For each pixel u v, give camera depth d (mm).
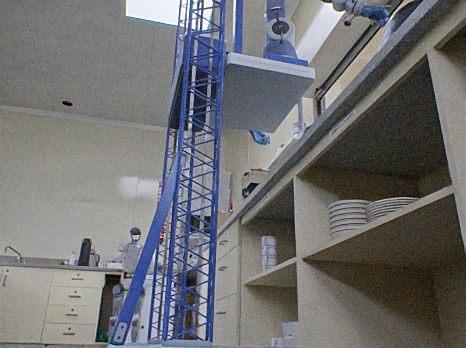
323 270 1512
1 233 4870
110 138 5645
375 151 1521
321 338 1418
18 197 5066
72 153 5436
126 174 5513
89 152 5498
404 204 1116
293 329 1525
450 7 866
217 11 3770
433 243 1224
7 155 5219
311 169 1659
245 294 2208
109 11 3802
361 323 1473
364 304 1502
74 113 5558
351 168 1675
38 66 4606
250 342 2124
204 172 1231
